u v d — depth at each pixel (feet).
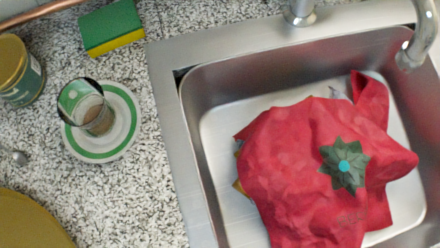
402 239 1.717
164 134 1.513
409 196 1.904
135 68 1.600
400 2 1.710
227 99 2.010
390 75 2.026
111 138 1.500
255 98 2.062
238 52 1.614
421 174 1.909
